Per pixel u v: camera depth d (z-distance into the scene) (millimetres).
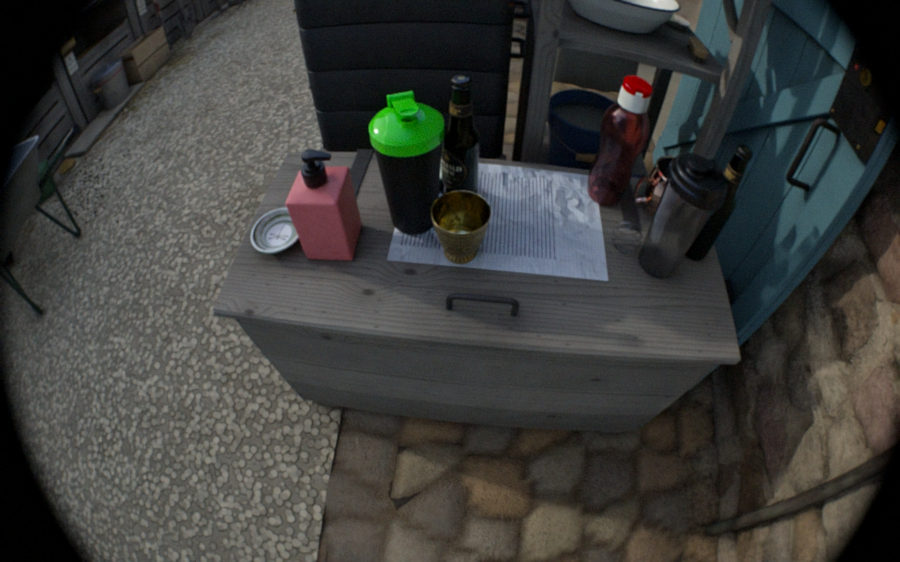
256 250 668
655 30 795
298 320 597
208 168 1563
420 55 731
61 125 1661
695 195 483
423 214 646
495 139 890
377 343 666
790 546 529
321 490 911
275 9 2766
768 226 704
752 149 770
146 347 1095
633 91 539
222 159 1590
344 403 964
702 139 804
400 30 687
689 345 576
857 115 345
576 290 629
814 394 614
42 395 937
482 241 678
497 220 703
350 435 997
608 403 796
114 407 967
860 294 497
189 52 2416
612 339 584
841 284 557
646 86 541
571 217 710
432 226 688
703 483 903
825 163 493
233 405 1018
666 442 977
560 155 1075
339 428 1009
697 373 658
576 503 906
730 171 519
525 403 825
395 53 730
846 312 532
